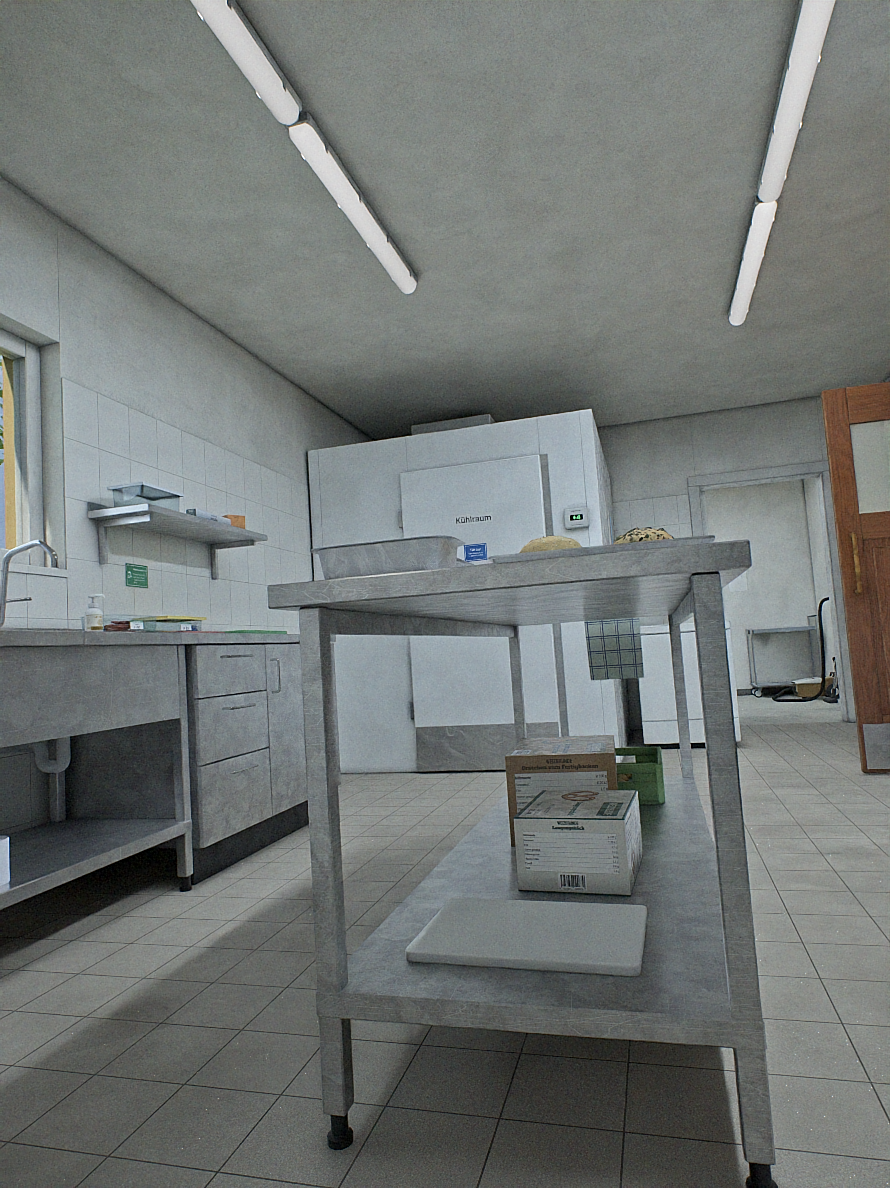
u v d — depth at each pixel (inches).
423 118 105.60
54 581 114.98
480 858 74.56
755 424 248.51
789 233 142.49
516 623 107.82
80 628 119.38
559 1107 48.79
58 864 83.05
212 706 108.69
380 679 195.98
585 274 153.23
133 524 130.47
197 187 117.54
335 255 139.91
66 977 75.07
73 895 103.05
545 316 171.55
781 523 363.08
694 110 107.51
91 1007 67.92
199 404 158.00
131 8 85.12
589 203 128.59
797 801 131.40
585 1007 42.65
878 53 99.02
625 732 214.63
